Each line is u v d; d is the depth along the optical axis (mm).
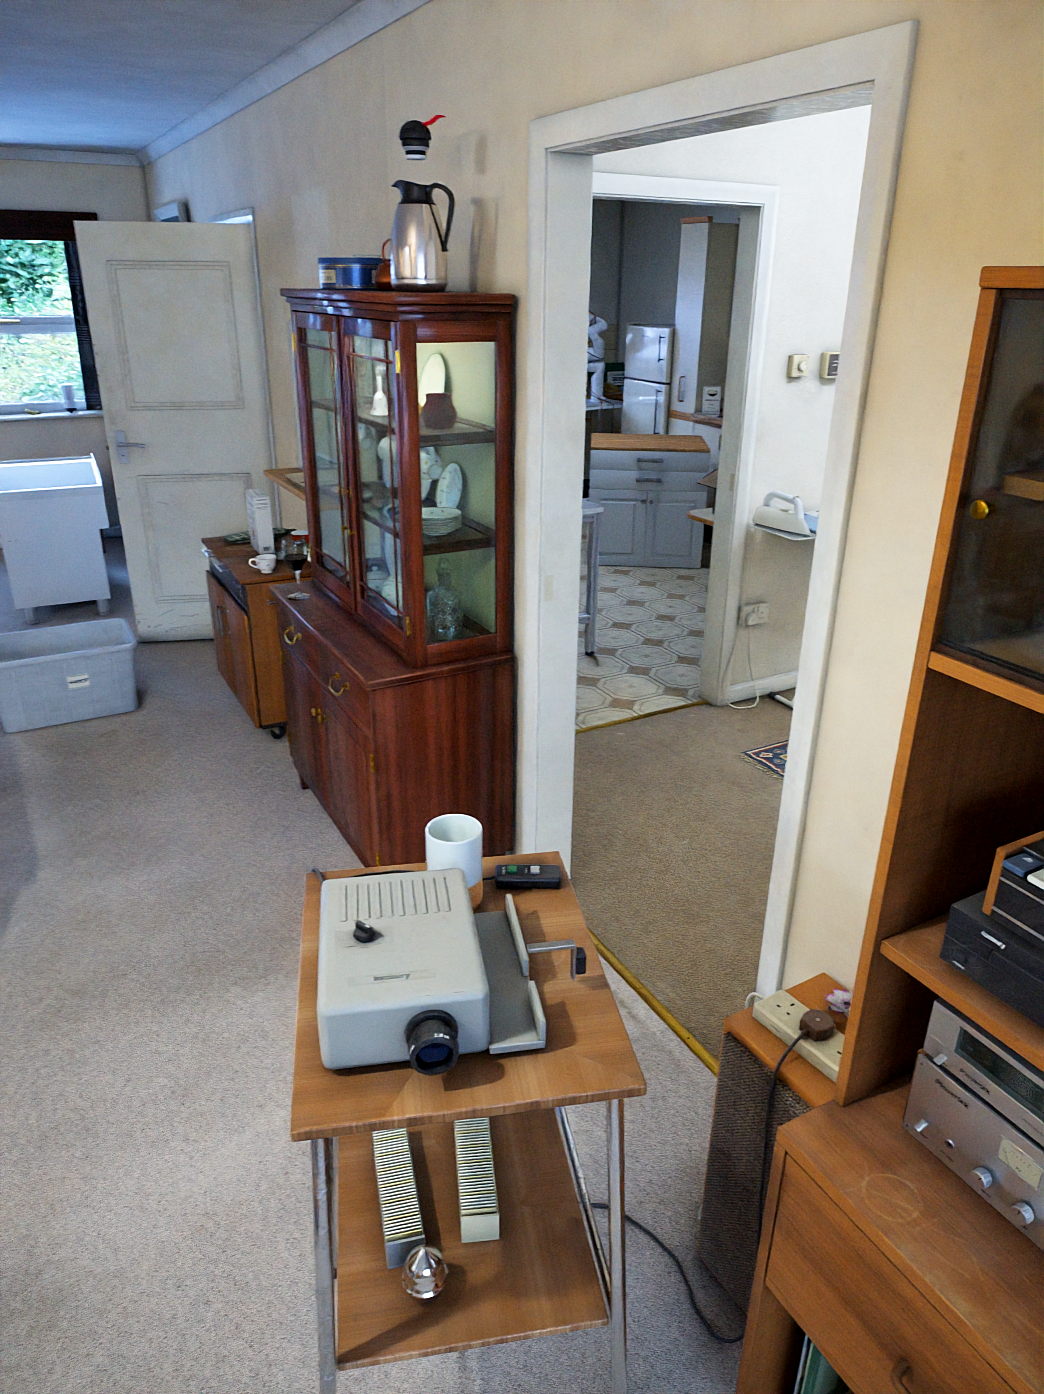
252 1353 1702
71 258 6362
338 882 1271
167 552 4841
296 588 3279
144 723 4108
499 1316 1281
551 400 2373
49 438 6610
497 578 2643
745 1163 1657
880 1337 1158
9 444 6506
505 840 2963
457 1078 1098
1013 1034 1041
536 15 2096
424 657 2618
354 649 2747
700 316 6606
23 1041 2392
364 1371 1677
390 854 2771
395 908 1220
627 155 3225
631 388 7372
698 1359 1702
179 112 4624
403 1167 1436
